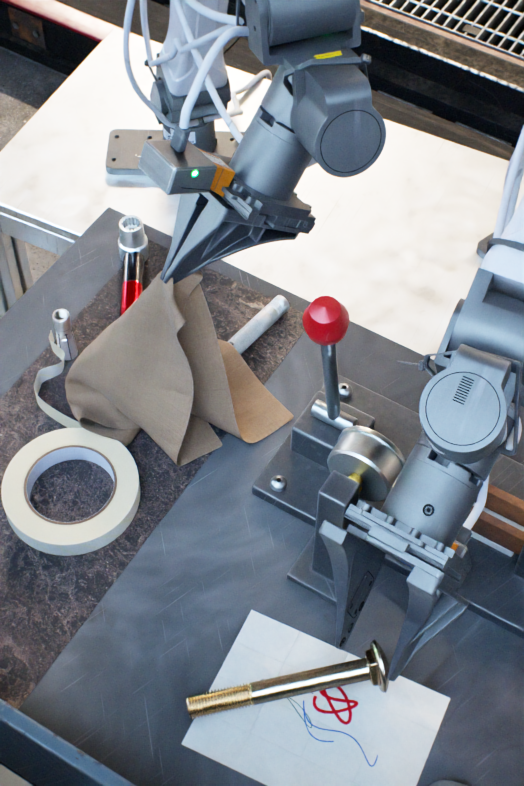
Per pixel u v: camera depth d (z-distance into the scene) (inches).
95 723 36.27
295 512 40.46
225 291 46.81
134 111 57.54
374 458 36.29
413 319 50.10
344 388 43.32
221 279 47.18
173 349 39.44
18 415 43.01
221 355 40.08
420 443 32.99
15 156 55.45
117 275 47.18
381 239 52.84
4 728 31.88
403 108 105.90
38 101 107.05
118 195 54.08
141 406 41.46
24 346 44.95
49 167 55.06
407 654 33.75
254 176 36.41
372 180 55.08
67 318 42.90
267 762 35.64
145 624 38.27
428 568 30.69
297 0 33.36
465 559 35.81
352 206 54.03
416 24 115.39
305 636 38.10
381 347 45.35
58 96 58.06
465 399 29.96
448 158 56.09
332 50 34.47
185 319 39.08
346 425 40.08
